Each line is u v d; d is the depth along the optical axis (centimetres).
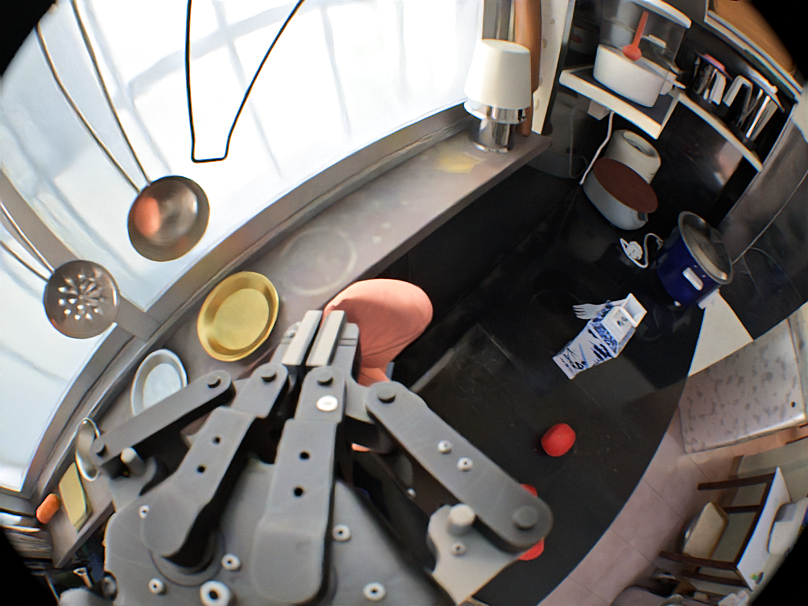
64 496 14.7
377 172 35.6
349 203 34.0
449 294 57.2
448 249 42.7
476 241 48.9
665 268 57.7
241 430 6.0
